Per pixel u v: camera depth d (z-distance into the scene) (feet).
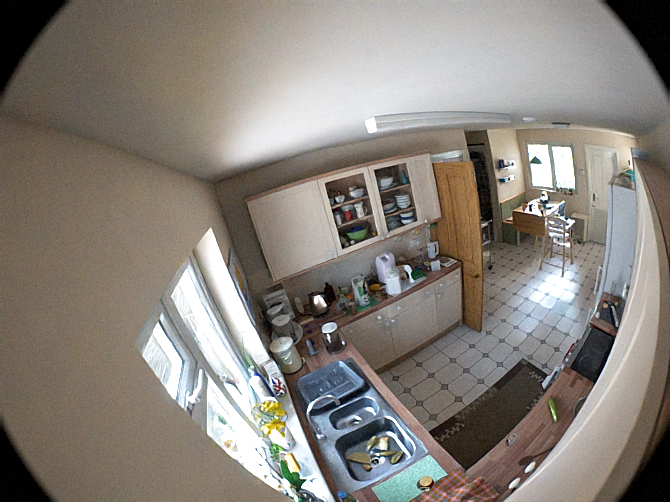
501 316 9.361
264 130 2.453
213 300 4.533
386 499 2.465
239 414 2.925
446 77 1.617
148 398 0.701
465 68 1.348
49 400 0.179
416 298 8.314
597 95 1.079
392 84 1.756
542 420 2.562
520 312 9.046
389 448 3.833
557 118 4.523
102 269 0.717
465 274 9.006
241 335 4.889
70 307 0.443
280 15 0.534
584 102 1.671
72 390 0.303
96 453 0.244
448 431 5.683
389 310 8.014
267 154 4.750
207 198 4.823
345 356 6.051
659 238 0.213
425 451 3.131
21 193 0.205
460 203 7.974
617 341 1.000
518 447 2.385
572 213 12.103
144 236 1.273
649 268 0.301
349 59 1.097
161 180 1.881
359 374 5.364
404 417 3.957
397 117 3.480
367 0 0.513
